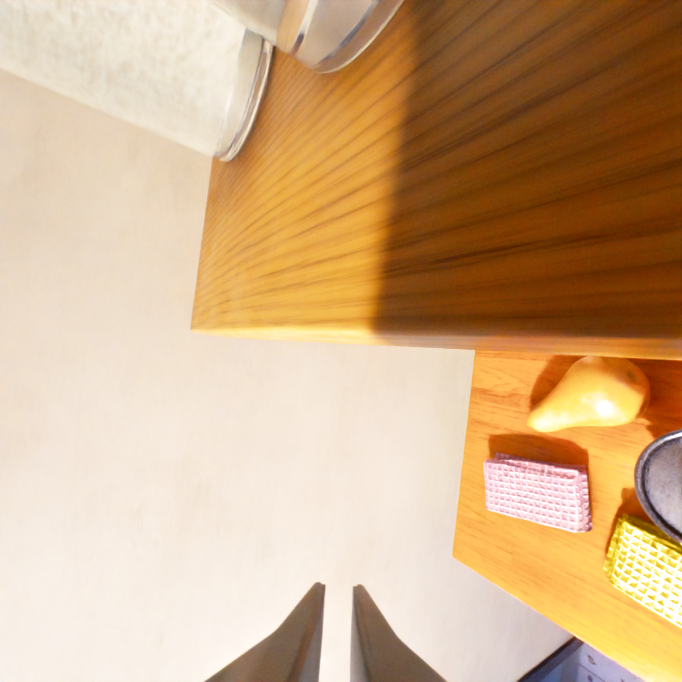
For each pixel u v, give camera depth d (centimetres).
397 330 7.8
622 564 31.4
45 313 28.7
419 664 5.3
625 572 31.2
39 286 28.4
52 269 28.9
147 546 34.0
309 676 5.9
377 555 51.3
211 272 22.2
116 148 30.9
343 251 9.8
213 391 36.7
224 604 38.6
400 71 8.6
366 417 48.8
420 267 7.3
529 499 38.4
